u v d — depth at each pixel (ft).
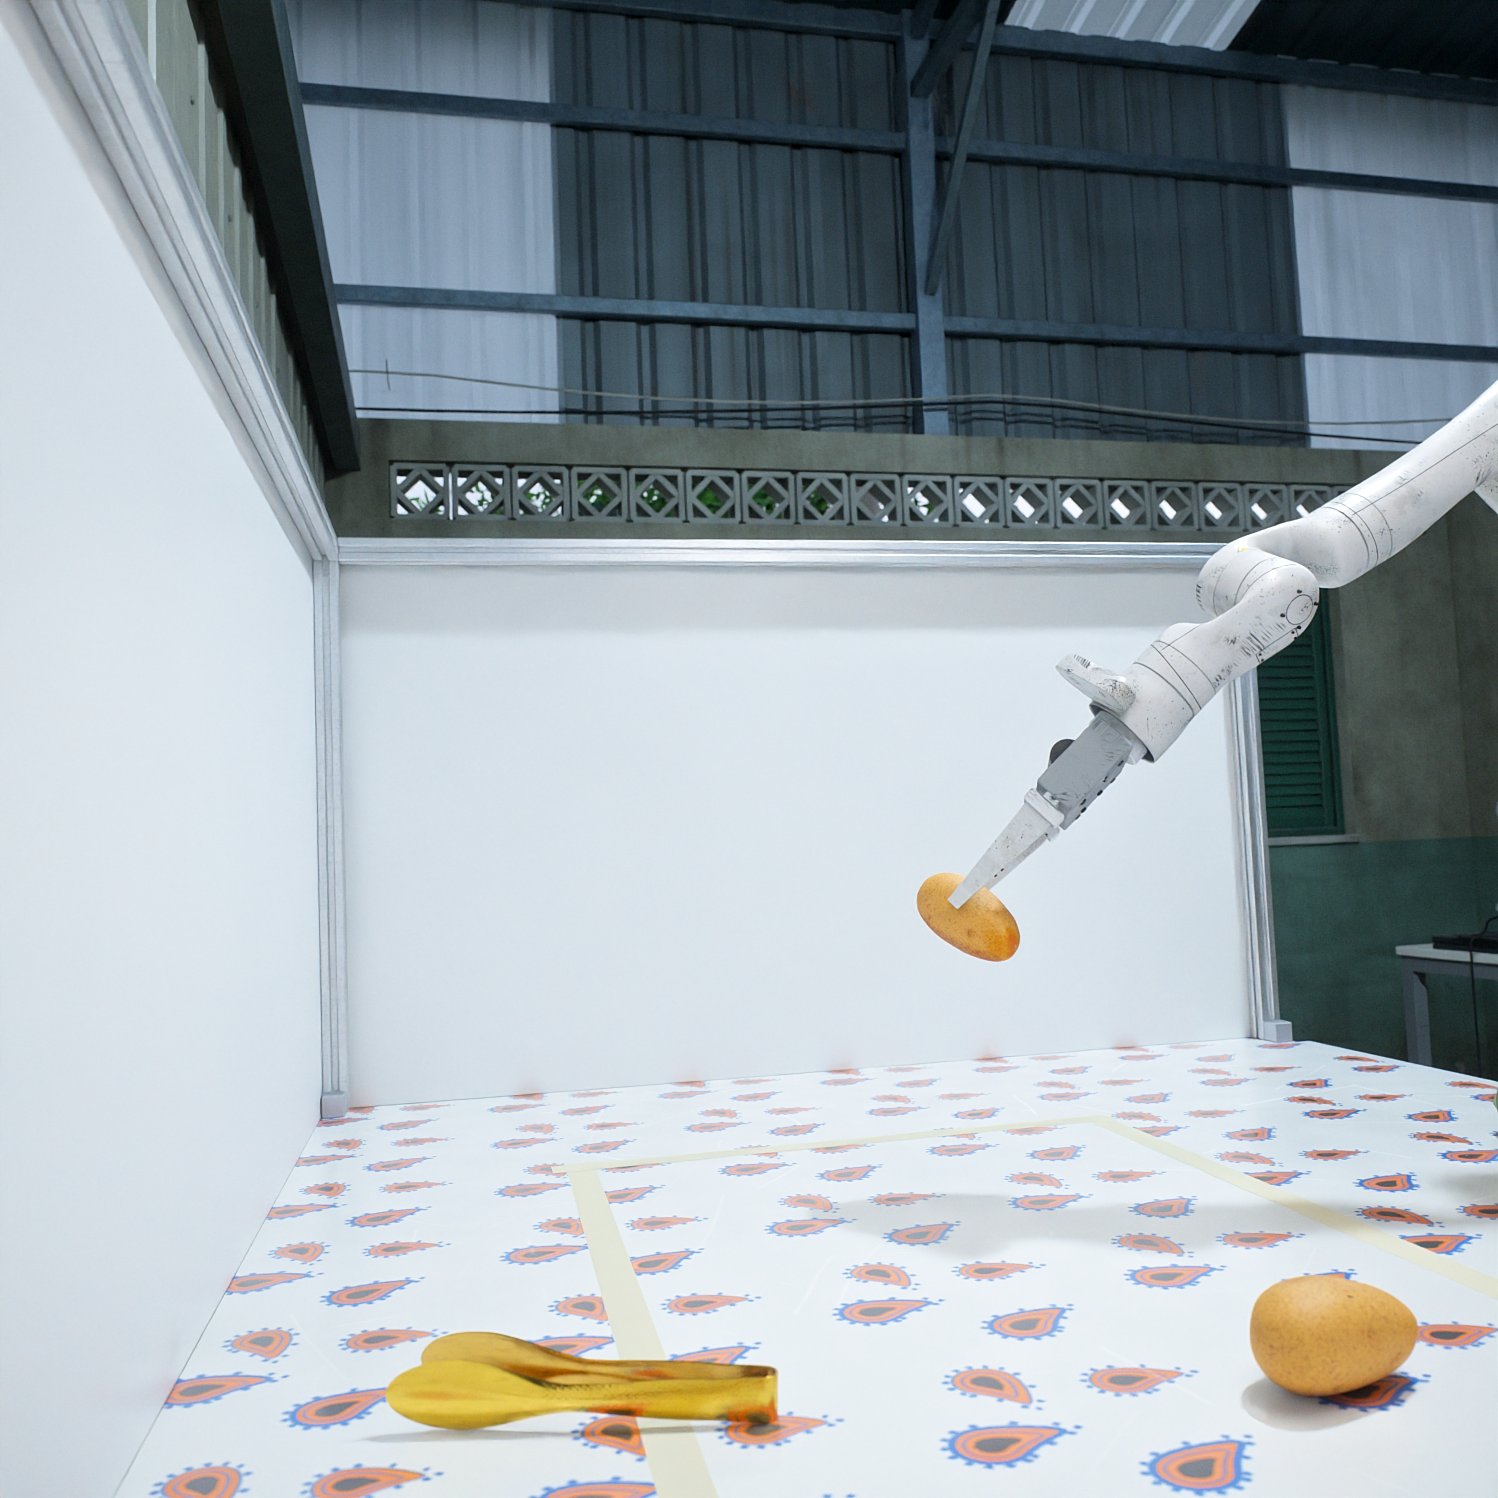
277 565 4.489
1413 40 18.471
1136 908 6.341
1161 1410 2.348
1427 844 17.502
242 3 6.650
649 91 16.324
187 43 6.415
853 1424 2.345
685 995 5.866
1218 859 6.449
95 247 2.270
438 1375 2.387
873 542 6.105
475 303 15.401
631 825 5.875
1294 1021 16.858
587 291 16.033
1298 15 17.860
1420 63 18.979
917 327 16.565
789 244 16.583
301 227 9.043
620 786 5.878
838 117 16.868
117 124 2.281
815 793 6.059
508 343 15.689
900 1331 2.780
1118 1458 2.175
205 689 3.164
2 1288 1.694
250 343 3.390
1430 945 14.297
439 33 15.781
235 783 3.550
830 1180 4.046
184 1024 2.832
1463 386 18.722
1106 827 6.341
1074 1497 2.053
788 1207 3.765
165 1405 2.545
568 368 15.831
